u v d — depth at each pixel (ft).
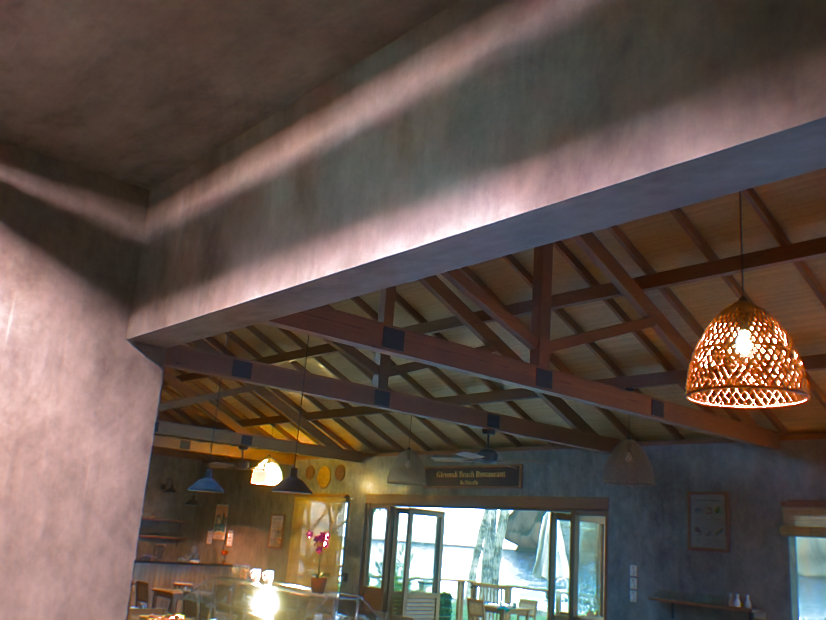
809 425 28.215
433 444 42.114
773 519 28.481
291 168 7.427
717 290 24.709
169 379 47.036
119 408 9.346
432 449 42.673
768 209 21.510
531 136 5.163
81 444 9.023
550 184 4.946
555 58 5.156
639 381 29.170
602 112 4.761
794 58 3.919
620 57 4.750
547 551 47.946
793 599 27.549
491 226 5.316
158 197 9.729
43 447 8.770
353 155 6.687
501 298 29.484
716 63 4.245
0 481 8.458
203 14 6.464
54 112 8.227
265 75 7.264
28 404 8.739
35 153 9.175
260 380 23.687
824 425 27.882
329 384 25.180
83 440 9.043
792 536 27.603
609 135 4.682
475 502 39.112
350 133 6.797
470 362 19.890
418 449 43.406
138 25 6.672
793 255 21.563
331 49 6.799
